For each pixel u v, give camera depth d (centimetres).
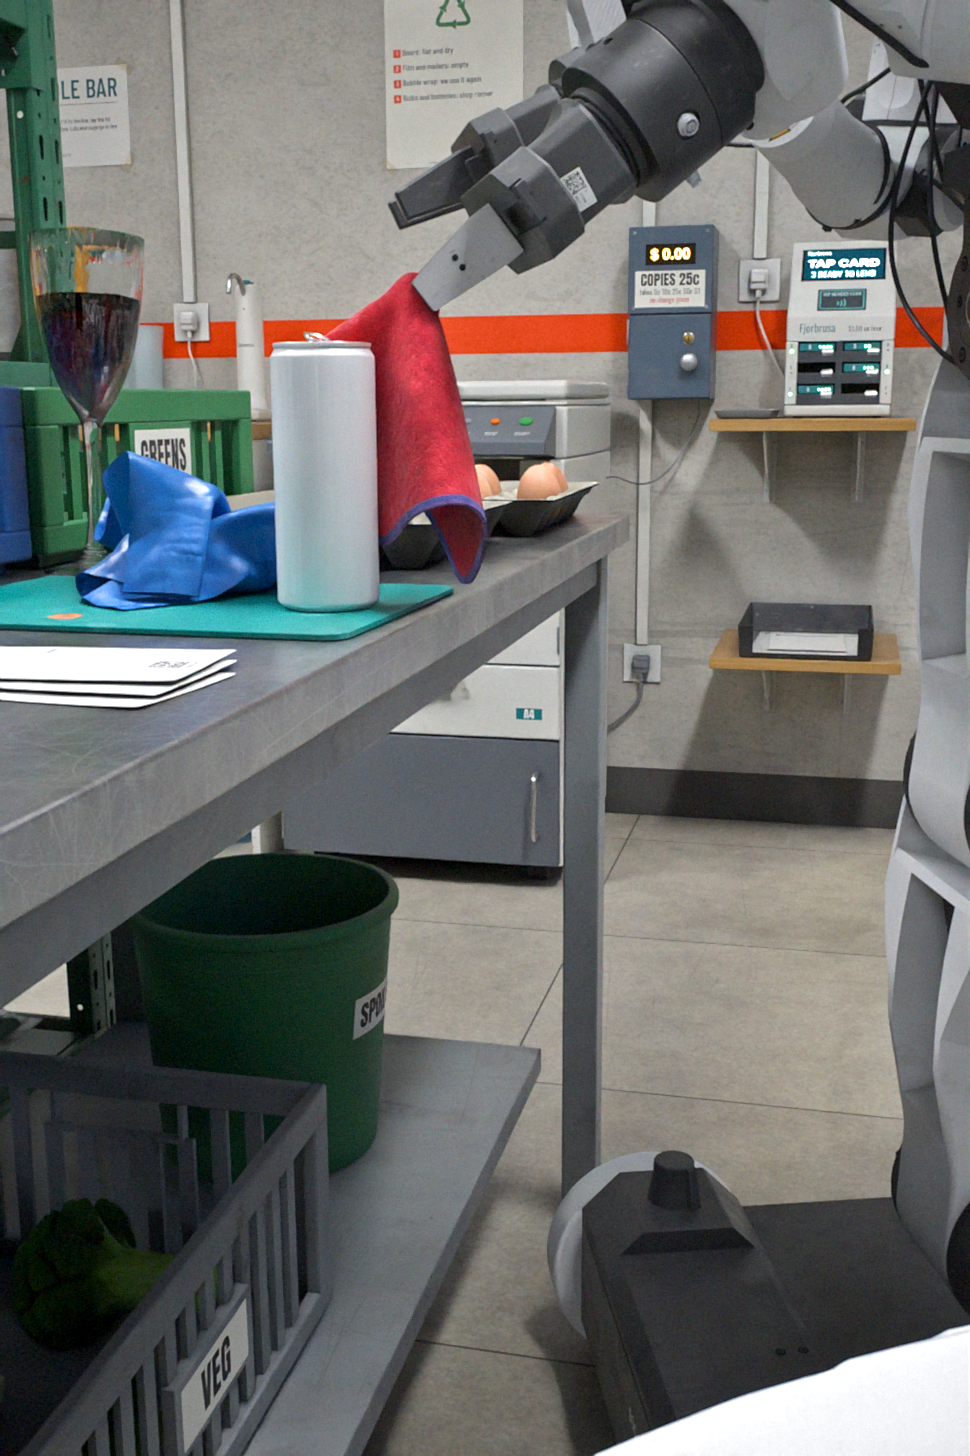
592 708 159.9
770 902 281.0
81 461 148.9
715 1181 140.8
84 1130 124.4
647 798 340.1
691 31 79.5
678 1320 121.4
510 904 280.9
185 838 60.4
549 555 118.6
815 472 316.6
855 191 115.9
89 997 183.6
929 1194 117.4
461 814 286.9
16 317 324.3
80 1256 113.0
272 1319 112.5
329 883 158.6
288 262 334.1
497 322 325.8
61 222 169.9
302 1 321.6
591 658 158.8
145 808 51.2
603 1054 216.1
